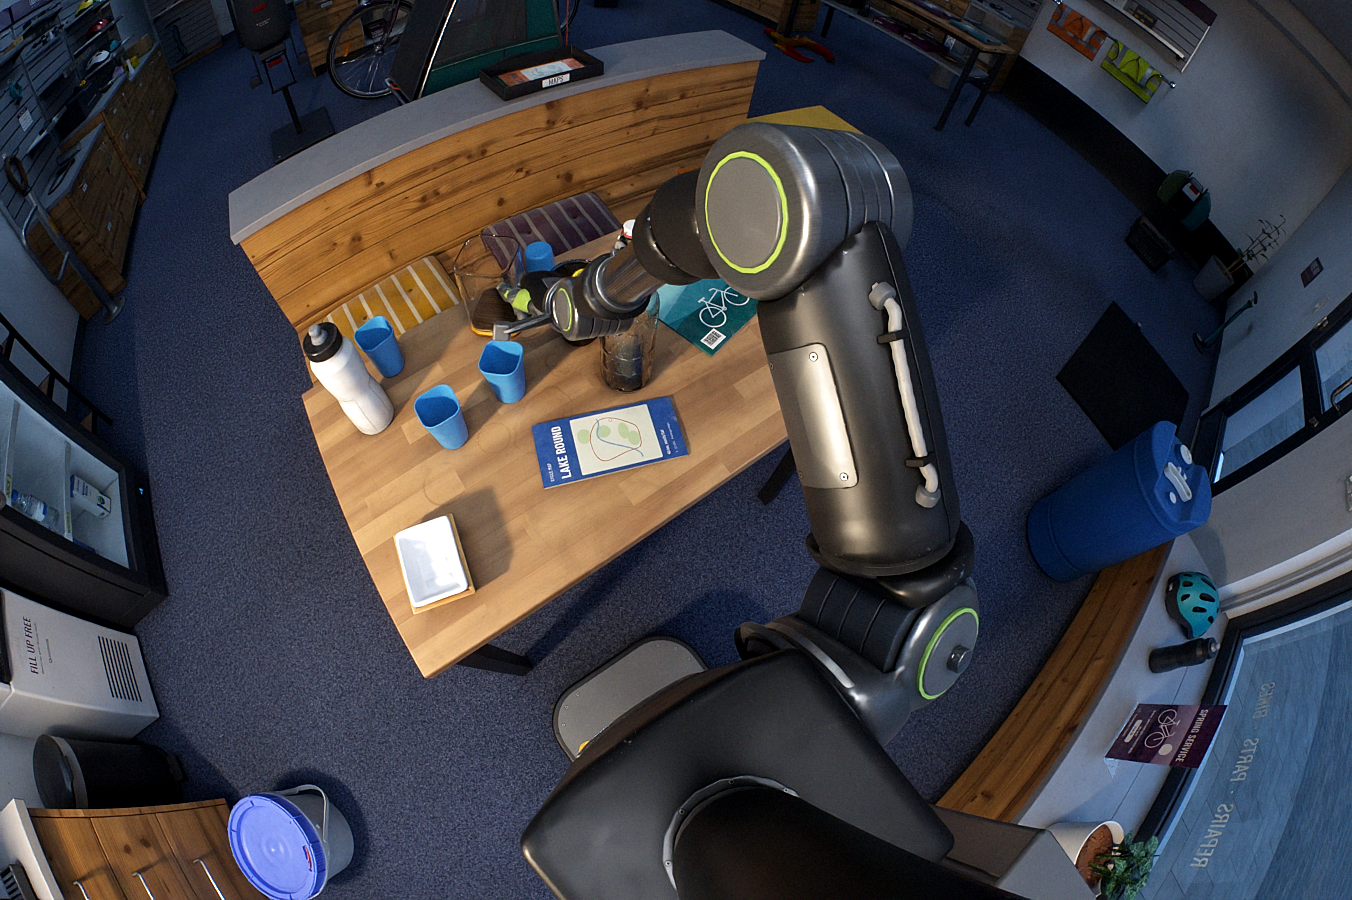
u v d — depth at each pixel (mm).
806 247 212
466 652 661
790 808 141
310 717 1138
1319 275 1383
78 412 1334
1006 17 3026
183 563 1228
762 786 196
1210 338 2474
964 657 252
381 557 693
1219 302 3043
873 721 234
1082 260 2616
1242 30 1385
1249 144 2012
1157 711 890
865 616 270
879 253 220
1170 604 1095
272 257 949
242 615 1214
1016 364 2059
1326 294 1243
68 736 595
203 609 1186
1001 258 2407
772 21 3485
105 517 1074
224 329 1637
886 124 2899
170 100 2501
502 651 1041
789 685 218
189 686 1065
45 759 407
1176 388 2264
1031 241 2564
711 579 1495
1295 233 1973
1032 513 1689
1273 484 1150
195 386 1508
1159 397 2185
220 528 1311
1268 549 989
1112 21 2421
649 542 1520
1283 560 881
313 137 2241
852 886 74
